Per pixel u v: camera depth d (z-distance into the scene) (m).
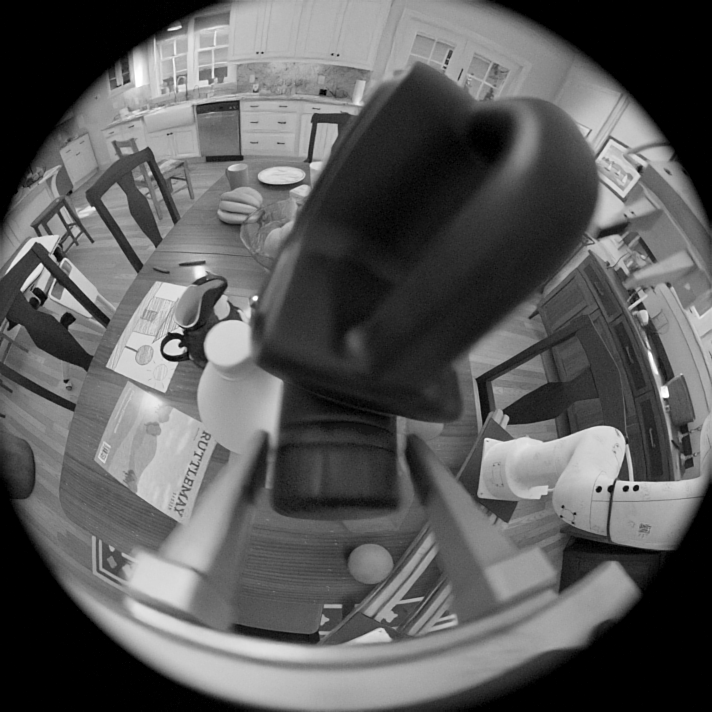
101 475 0.297
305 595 0.302
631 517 0.101
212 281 0.331
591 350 0.509
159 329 0.476
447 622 0.758
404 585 0.310
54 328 0.410
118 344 0.432
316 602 0.298
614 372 0.428
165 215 1.725
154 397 0.405
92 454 0.307
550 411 0.616
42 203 0.741
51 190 0.773
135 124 1.466
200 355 0.360
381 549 0.330
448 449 0.491
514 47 0.985
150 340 0.458
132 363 0.424
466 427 0.523
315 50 1.316
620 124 0.734
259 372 0.197
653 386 0.714
